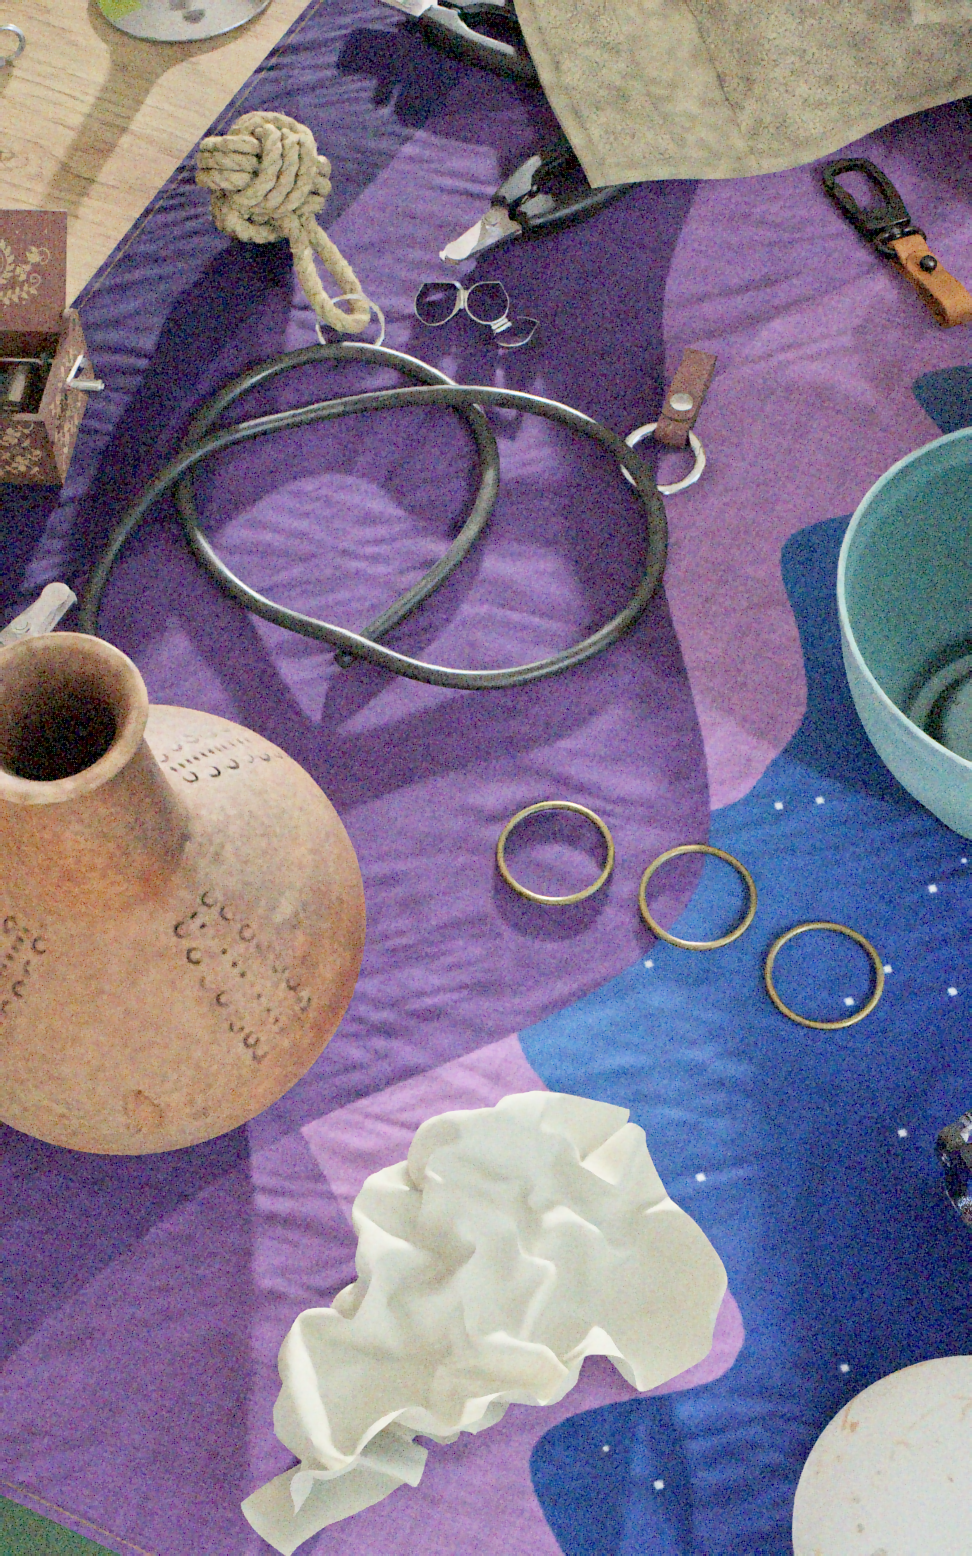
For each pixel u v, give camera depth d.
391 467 0.959
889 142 1.010
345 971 0.805
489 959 0.896
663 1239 0.857
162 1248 0.866
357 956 0.813
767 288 0.985
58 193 1.007
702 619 0.937
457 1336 0.820
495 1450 0.844
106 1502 0.840
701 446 0.951
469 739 0.922
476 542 0.943
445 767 0.918
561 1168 0.845
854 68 0.977
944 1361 0.804
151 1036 0.770
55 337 0.945
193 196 1.003
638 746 0.920
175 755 0.781
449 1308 0.817
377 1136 0.877
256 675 0.931
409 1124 0.878
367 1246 0.814
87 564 0.947
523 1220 0.836
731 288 0.985
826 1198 0.869
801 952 0.896
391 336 0.978
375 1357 0.836
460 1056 0.885
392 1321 0.827
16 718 0.707
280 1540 0.820
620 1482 0.841
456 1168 0.828
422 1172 0.836
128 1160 0.875
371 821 0.912
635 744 0.921
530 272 0.988
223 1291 0.861
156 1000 0.765
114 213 1.003
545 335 0.978
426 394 0.955
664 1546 0.835
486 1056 0.885
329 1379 0.825
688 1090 0.881
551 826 0.911
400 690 0.928
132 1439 0.846
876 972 0.891
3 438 0.929
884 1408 0.792
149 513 0.954
